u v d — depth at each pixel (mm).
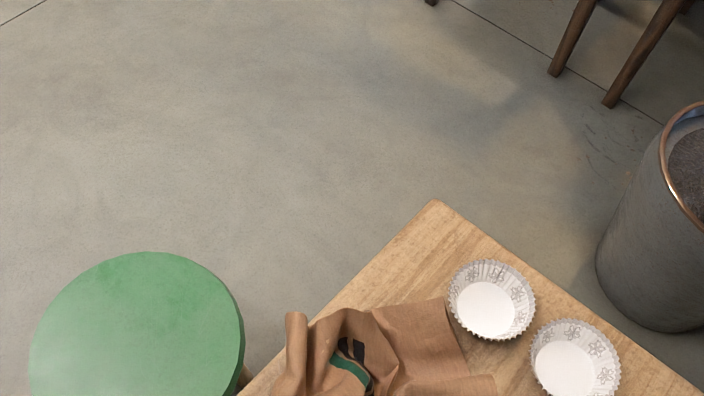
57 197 1158
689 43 1464
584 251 1137
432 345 467
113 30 1411
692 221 794
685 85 1385
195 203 1163
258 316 1044
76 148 1223
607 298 1086
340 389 414
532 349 473
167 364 694
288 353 420
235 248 1114
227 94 1315
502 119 1306
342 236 1136
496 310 509
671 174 875
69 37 1394
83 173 1190
